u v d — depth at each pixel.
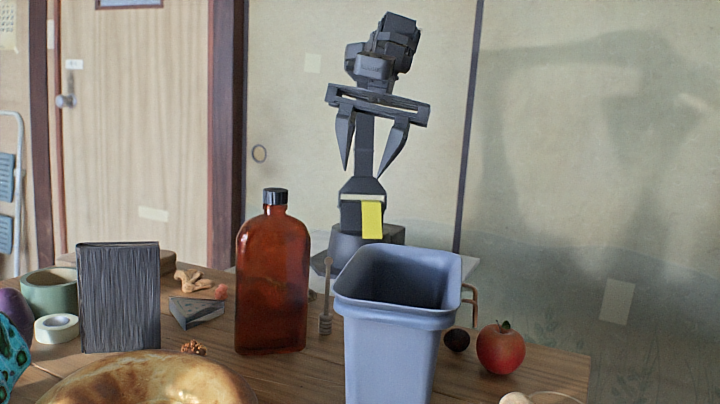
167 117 2.027
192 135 1.991
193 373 0.565
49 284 0.814
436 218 1.691
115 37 2.078
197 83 1.946
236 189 1.962
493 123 1.542
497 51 1.509
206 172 1.990
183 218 2.069
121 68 2.087
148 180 2.114
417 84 1.653
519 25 1.475
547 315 1.560
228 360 0.679
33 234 2.461
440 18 1.595
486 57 1.524
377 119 1.724
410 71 1.656
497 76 1.519
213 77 1.894
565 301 1.533
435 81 1.628
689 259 1.386
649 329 1.451
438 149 1.655
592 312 1.507
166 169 2.068
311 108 1.817
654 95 1.366
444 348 0.745
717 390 1.397
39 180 2.368
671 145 1.366
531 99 1.491
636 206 1.422
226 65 1.864
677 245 1.394
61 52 2.216
